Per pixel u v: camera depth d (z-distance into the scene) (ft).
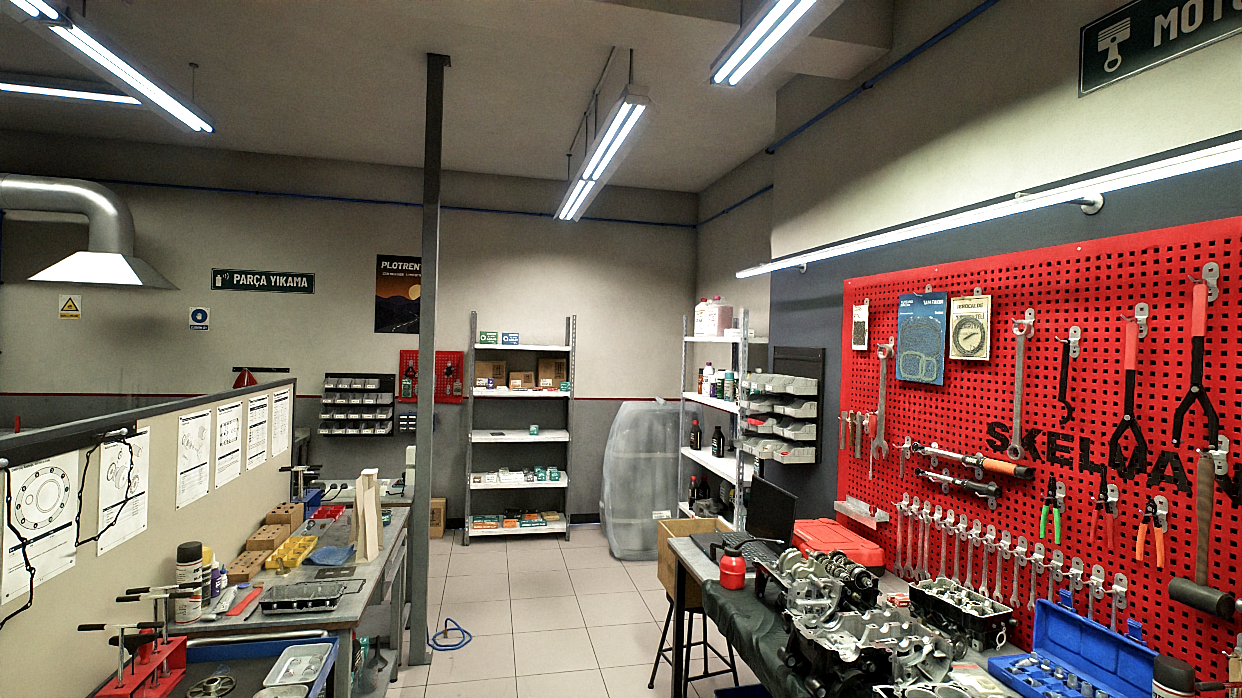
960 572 6.373
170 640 5.149
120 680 4.458
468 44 9.733
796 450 9.273
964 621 5.594
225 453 6.979
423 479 10.114
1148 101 4.777
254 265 16.058
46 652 4.214
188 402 6.059
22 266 14.879
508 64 10.402
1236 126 4.203
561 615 12.105
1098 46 5.179
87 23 7.754
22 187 13.168
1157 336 4.559
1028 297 5.666
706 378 13.718
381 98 12.085
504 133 13.935
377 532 7.837
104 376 15.296
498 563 14.781
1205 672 4.192
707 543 8.103
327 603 6.186
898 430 7.567
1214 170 4.324
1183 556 4.345
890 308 7.622
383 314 16.800
